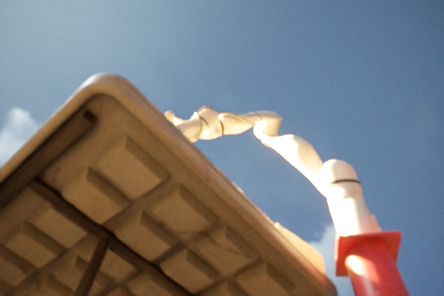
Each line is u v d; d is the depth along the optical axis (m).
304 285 0.821
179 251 0.784
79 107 0.580
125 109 0.599
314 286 0.821
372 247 0.766
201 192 0.688
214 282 0.835
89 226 0.727
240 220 0.722
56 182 0.696
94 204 0.692
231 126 1.225
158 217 0.731
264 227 0.697
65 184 0.698
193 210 0.685
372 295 0.682
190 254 0.775
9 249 0.813
